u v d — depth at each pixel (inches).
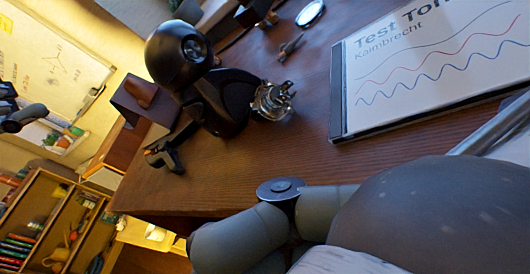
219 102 12.75
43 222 97.57
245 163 11.87
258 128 12.65
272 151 10.91
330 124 8.76
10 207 84.26
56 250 92.90
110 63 37.74
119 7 30.42
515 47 5.95
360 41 10.02
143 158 24.14
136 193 20.38
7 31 36.81
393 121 7.28
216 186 12.59
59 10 31.31
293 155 9.87
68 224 102.48
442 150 6.24
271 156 10.79
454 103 6.48
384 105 7.67
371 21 10.77
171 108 22.45
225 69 13.02
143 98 20.92
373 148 7.59
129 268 90.69
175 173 15.91
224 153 13.74
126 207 20.32
